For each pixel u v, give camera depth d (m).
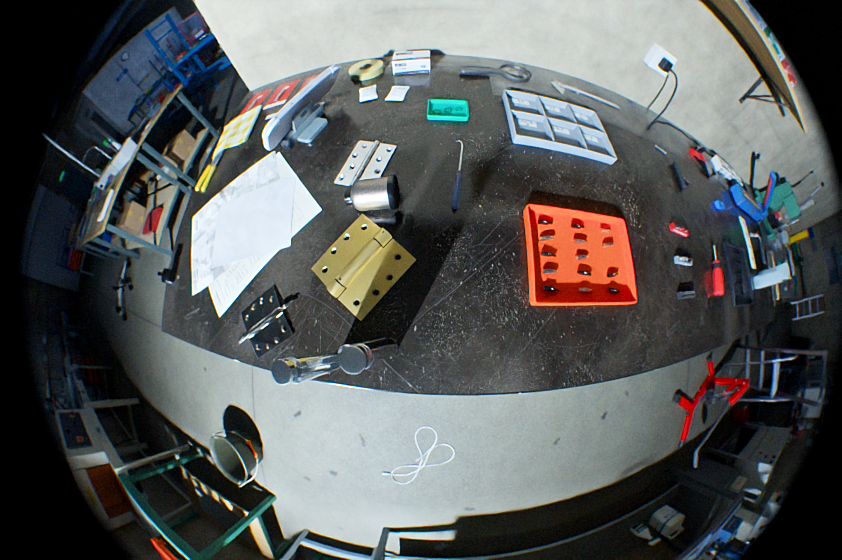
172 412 0.897
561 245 0.326
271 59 0.387
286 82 0.457
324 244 0.333
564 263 0.320
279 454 0.912
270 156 0.380
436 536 0.797
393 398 1.010
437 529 0.813
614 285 0.311
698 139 0.437
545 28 0.328
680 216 0.348
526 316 0.307
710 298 0.302
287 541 0.705
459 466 0.923
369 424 0.978
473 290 0.315
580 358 0.291
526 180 0.355
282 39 0.334
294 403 0.993
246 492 0.806
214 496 0.577
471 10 0.317
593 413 0.960
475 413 0.990
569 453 0.912
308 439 0.947
